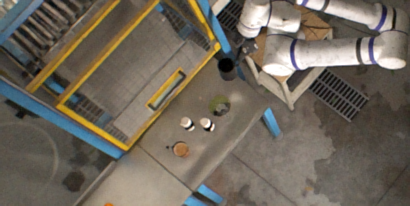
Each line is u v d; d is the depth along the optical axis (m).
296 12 2.696
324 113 3.908
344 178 3.794
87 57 3.262
